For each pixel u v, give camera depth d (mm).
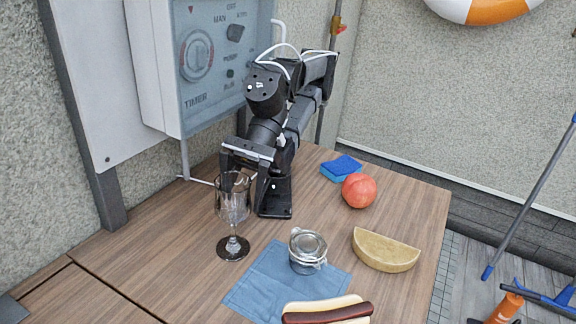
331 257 661
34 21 443
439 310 1554
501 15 1304
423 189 888
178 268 603
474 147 1718
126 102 566
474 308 1586
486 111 1614
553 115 1489
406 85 1737
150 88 554
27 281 548
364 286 612
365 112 1914
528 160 1624
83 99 495
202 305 548
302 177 878
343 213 775
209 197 774
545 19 1348
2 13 408
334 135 2020
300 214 757
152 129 640
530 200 1475
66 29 440
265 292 580
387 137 1921
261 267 623
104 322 506
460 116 1681
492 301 1629
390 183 895
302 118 783
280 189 772
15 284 543
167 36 484
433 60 1621
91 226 645
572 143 1502
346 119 1992
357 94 1887
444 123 1734
